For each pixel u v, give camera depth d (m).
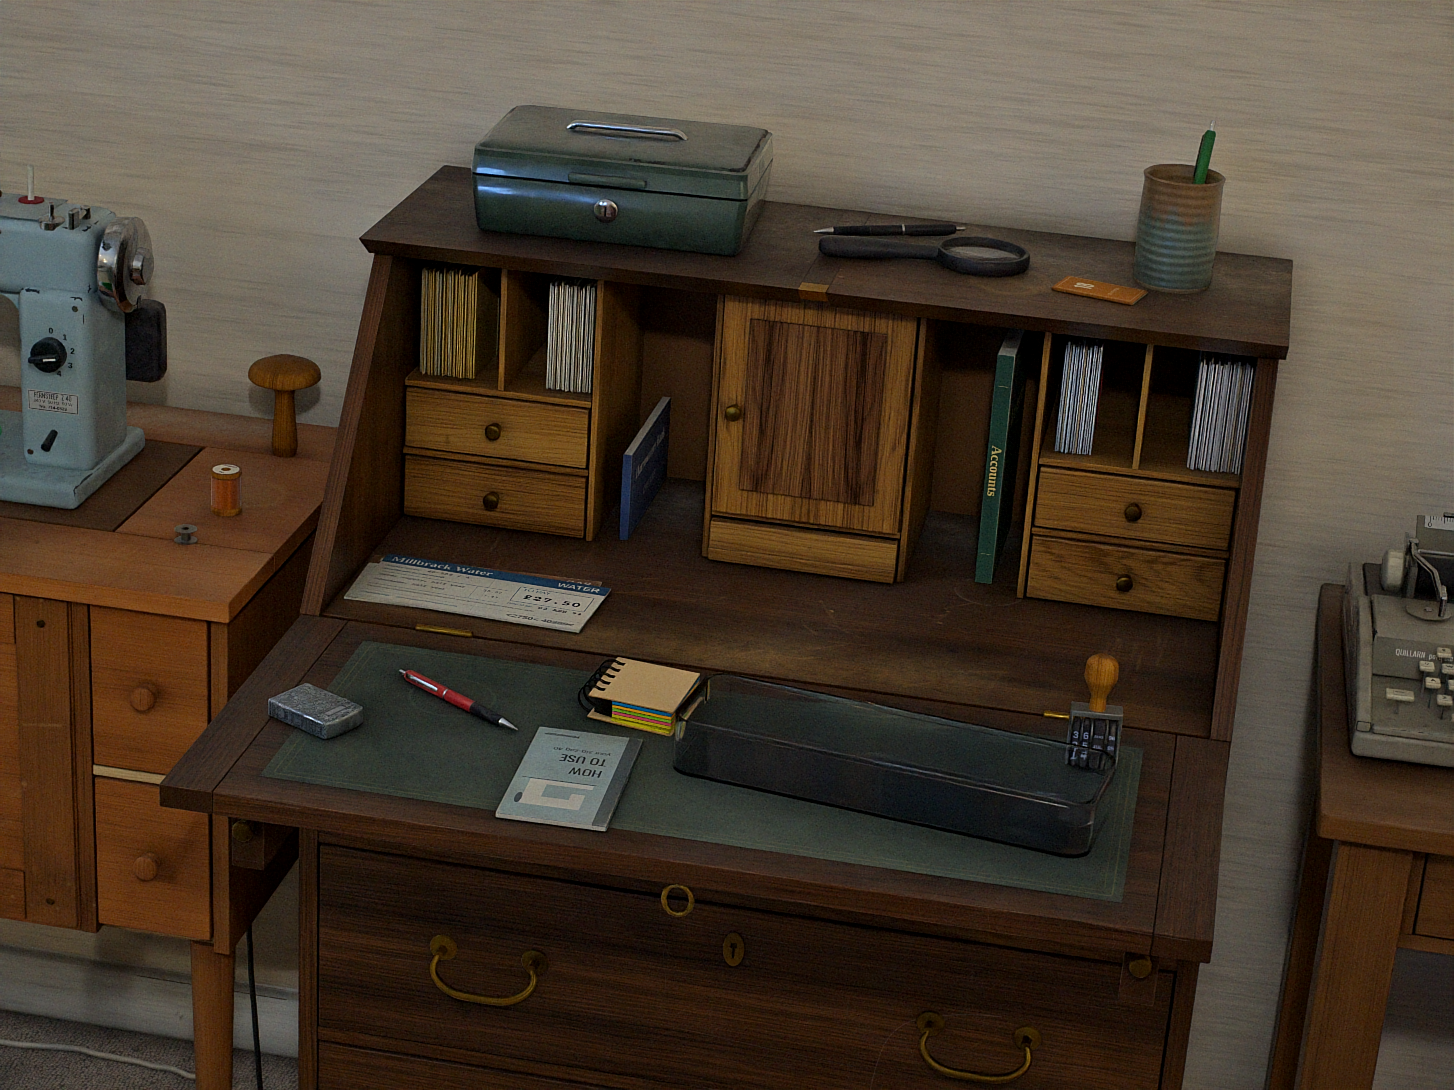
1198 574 2.556
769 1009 2.525
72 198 2.874
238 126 2.811
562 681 2.378
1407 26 2.560
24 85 2.839
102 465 2.690
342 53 2.763
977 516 2.781
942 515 2.778
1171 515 2.540
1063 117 2.650
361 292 2.850
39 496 2.637
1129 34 2.611
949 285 2.496
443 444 2.652
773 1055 2.542
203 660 2.511
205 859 2.587
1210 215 2.494
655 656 2.435
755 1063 2.549
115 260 2.586
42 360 2.600
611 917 2.522
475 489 2.663
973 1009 2.486
